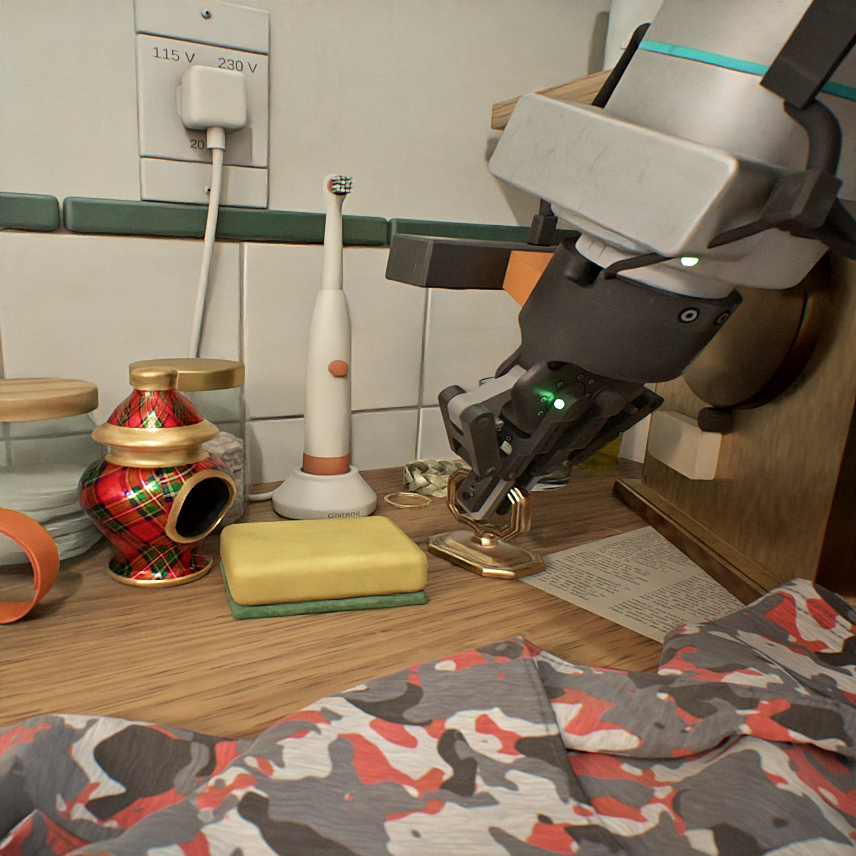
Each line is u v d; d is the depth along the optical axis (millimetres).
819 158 198
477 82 542
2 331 426
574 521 455
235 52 447
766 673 240
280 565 314
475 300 581
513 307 602
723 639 263
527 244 363
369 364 550
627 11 479
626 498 487
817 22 185
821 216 200
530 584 356
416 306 556
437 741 218
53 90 415
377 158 519
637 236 224
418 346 567
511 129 263
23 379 398
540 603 337
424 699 233
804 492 317
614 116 243
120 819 193
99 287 445
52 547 312
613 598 342
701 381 392
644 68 237
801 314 309
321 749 208
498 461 334
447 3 515
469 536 399
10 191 417
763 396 340
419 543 412
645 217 221
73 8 409
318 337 431
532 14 550
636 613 327
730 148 220
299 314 512
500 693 234
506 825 189
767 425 347
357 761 206
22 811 175
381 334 548
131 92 434
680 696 231
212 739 219
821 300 306
